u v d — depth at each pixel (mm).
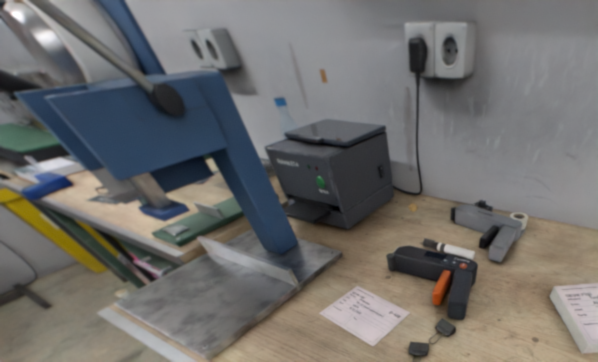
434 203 788
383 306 509
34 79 1065
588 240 640
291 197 717
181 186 471
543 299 512
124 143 337
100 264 2071
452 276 525
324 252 609
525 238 653
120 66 304
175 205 419
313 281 565
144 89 328
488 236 602
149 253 847
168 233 682
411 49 538
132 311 497
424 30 526
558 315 484
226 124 434
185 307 501
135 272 1845
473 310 498
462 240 654
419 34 532
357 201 679
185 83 364
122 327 490
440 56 541
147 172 364
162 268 903
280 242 591
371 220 730
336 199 633
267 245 601
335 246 650
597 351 427
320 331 473
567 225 688
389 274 574
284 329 478
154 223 750
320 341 458
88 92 301
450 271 517
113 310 521
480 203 676
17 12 324
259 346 454
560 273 562
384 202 775
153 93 331
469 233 674
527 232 671
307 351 445
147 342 465
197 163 478
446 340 453
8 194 1767
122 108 326
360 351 442
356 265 598
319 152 582
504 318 482
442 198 808
